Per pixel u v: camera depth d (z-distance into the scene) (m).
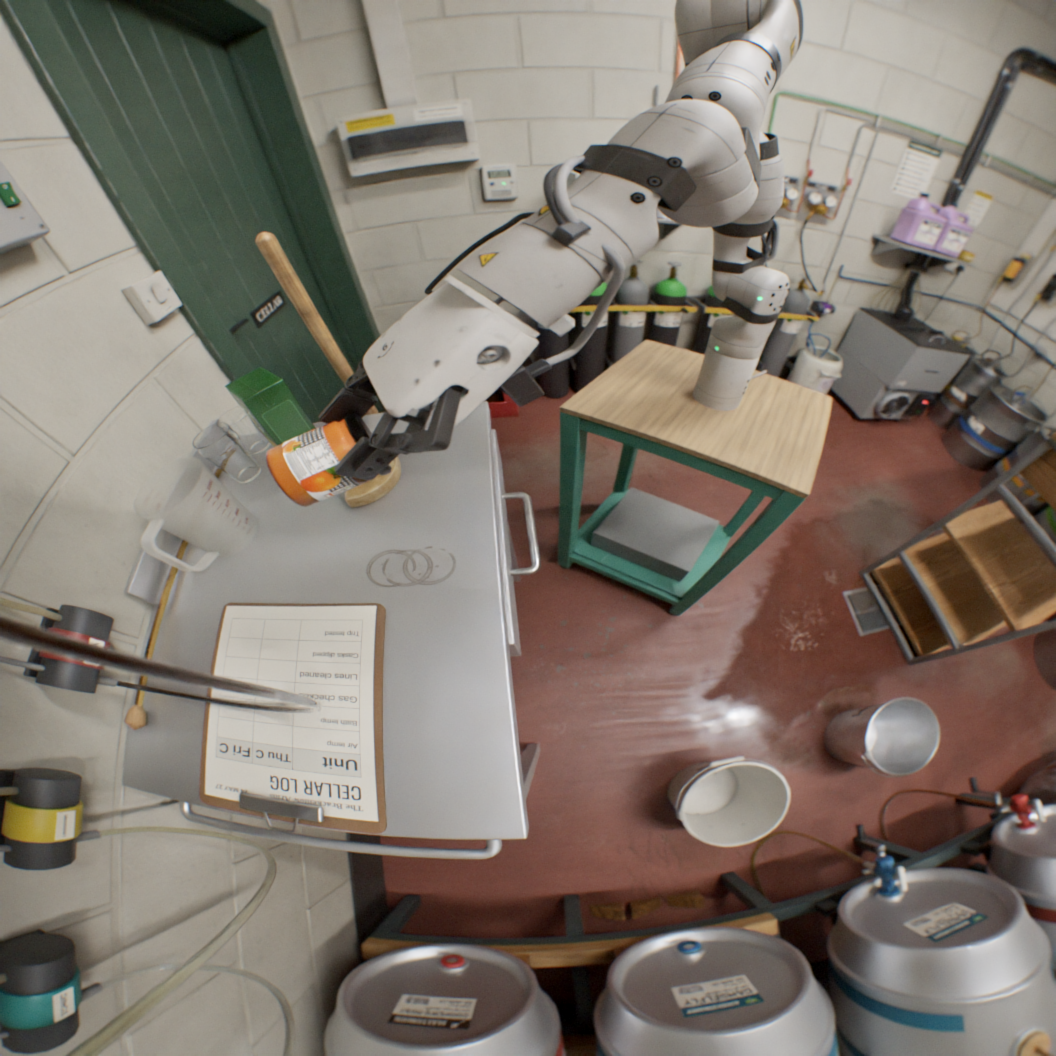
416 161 0.905
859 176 0.884
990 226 0.913
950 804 0.657
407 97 0.684
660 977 0.287
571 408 0.720
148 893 0.209
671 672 1.156
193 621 0.436
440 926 0.620
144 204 0.336
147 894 0.207
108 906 0.158
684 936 0.393
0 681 0.203
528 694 1.148
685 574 1.146
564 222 0.168
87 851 0.186
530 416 1.967
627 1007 0.214
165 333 0.486
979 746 0.759
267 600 0.455
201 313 0.545
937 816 0.643
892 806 0.714
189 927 0.214
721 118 0.112
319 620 0.432
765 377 0.775
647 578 1.225
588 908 0.653
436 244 1.315
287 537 0.517
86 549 0.356
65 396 0.323
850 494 1.545
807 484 0.577
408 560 0.483
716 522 1.223
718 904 0.612
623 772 0.956
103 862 0.192
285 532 0.523
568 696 1.135
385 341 0.256
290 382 1.150
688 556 1.154
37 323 0.261
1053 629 0.881
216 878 0.310
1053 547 0.539
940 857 0.420
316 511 0.543
